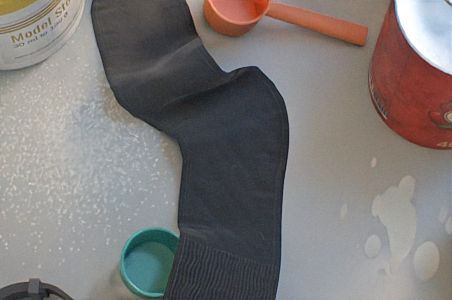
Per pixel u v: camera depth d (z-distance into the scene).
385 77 0.660
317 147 0.697
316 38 0.721
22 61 0.698
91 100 0.705
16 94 0.705
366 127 0.702
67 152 0.693
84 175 0.689
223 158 0.689
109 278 0.669
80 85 0.708
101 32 0.717
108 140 0.696
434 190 0.689
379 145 0.698
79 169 0.690
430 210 0.685
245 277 0.649
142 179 0.689
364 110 0.705
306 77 0.712
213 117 0.692
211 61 0.676
